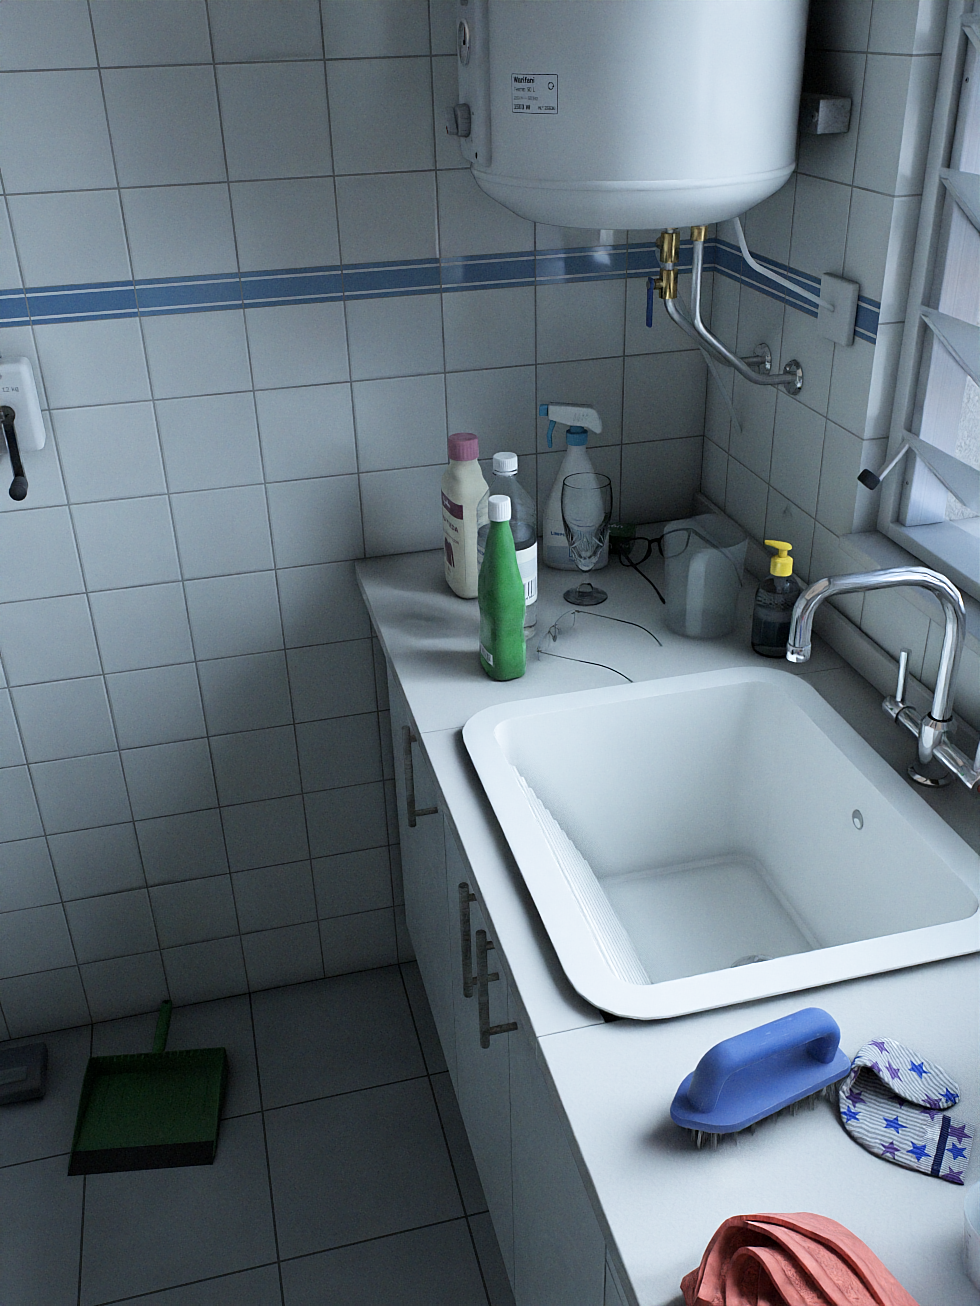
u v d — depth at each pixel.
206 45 1.616
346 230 1.769
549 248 1.855
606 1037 1.075
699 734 1.615
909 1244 0.890
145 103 1.629
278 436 1.885
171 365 1.795
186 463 1.868
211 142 1.671
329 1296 1.820
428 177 1.763
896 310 1.496
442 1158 2.032
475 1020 1.680
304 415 1.880
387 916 2.383
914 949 1.144
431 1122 2.098
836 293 1.558
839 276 1.564
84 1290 1.839
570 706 1.551
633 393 2.001
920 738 1.391
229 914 2.285
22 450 1.744
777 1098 0.966
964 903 1.232
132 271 1.722
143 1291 1.835
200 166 1.681
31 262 1.684
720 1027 1.082
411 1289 1.827
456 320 1.871
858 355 1.554
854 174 1.504
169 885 2.220
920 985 1.121
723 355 1.678
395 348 1.867
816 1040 0.998
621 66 1.339
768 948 1.557
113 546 1.900
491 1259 1.867
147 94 1.625
